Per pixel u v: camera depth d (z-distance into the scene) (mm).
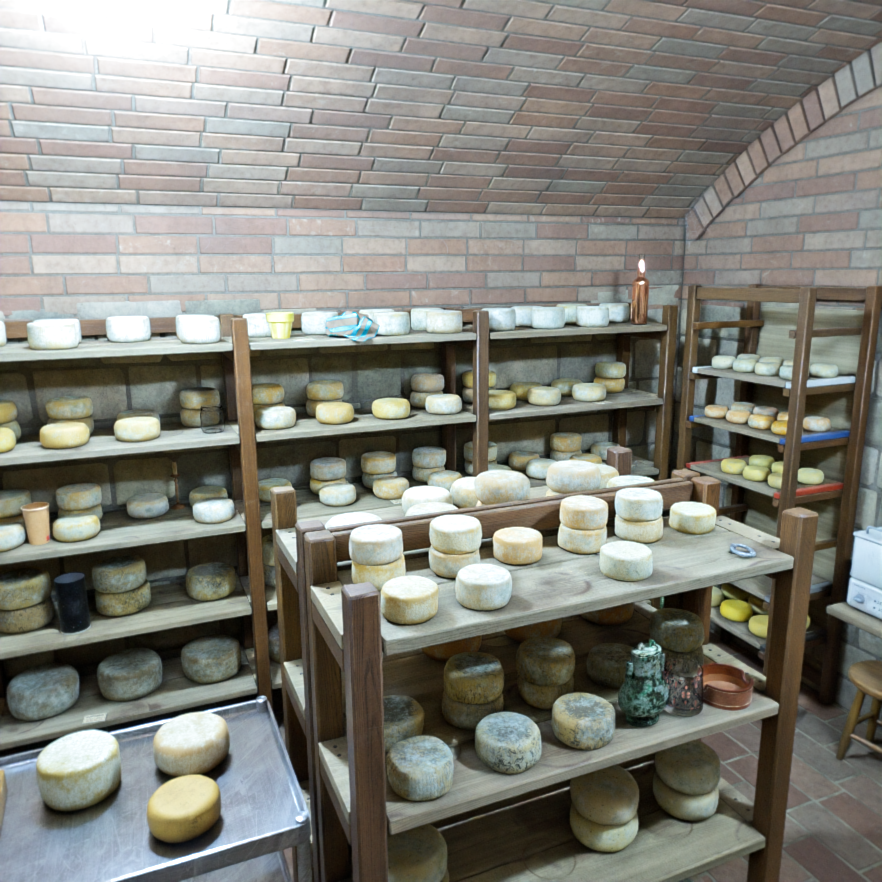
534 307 3265
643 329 3356
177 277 2911
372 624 1194
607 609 1968
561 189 3348
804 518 1539
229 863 1307
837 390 2931
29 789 1483
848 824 2546
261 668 2958
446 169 3046
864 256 2922
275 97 2496
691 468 3384
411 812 1311
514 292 3500
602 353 3765
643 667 1523
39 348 2472
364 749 1235
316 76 2448
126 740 1634
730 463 3215
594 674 1707
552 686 1598
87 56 2193
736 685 1693
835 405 3099
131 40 2167
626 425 3844
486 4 2249
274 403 2998
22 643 2631
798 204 3179
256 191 2897
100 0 2012
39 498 2876
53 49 2143
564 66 2616
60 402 2693
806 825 2541
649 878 1595
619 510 1646
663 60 2678
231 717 1715
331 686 1496
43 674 2855
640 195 3539
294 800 1444
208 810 1352
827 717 3150
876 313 2865
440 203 3227
